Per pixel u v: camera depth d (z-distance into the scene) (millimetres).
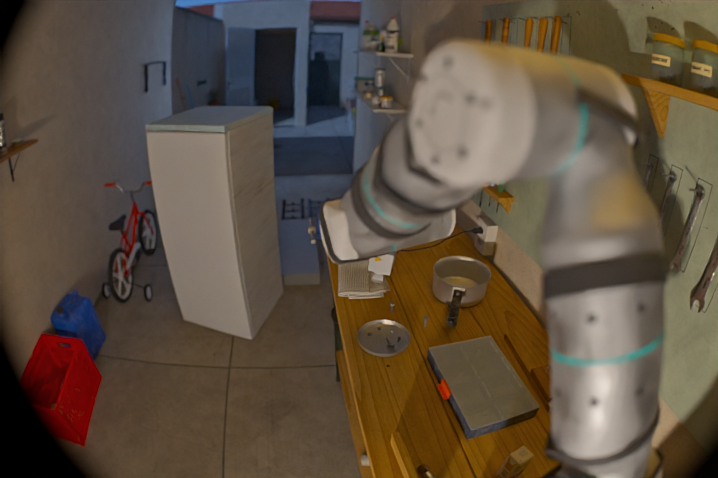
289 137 6834
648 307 208
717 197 475
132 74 2837
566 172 263
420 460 635
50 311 1452
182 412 1472
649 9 576
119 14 2310
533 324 1068
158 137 1679
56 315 1423
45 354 1252
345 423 1606
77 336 1461
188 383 1670
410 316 1103
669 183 591
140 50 2938
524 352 924
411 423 733
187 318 2127
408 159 287
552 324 261
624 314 210
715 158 475
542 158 236
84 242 2039
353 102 9887
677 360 532
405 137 300
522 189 1181
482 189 1398
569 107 228
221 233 1822
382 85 2825
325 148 6213
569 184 260
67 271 1749
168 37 3699
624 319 210
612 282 210
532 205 1126
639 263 207
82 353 1354
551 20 937
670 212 599
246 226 1955
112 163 2568
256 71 9382
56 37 1445
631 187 236
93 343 1612
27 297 1229
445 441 684
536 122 217
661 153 618
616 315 213
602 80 253
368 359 924
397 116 2766
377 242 503
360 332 1017
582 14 802
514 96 208
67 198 1824
